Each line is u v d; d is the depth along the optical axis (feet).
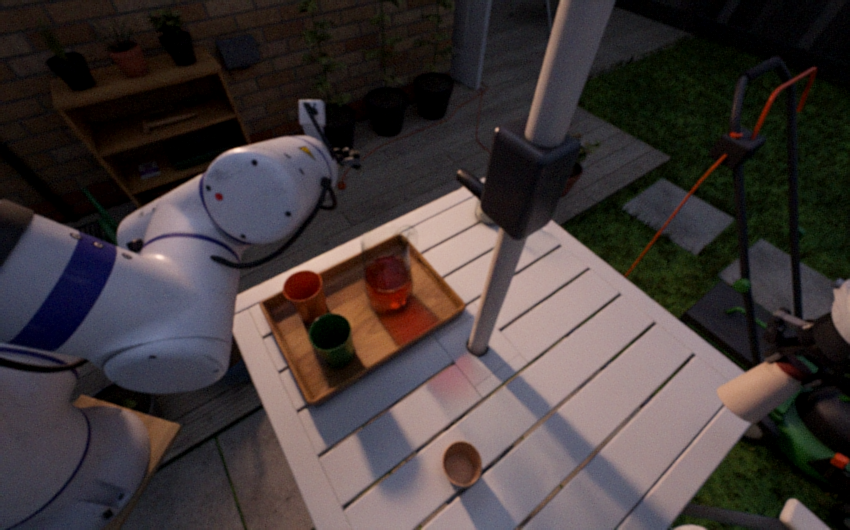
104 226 4.712
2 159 5.270
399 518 1.825
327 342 2.317
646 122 8.527
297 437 2.046
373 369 2.244
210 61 5.355
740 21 10.812
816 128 8.437
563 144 1.135
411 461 1.983
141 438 1.917
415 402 2.178
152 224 1.318
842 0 9.108
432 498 1.879
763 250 6.096
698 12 11.527
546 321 2.531
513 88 9.423
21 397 1.403
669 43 11.101
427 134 8.070
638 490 1.915
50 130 5.374
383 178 7.111
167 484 3.908
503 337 2.450
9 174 5.424
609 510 1.858
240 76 6.349
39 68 4.888
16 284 0.816
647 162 7.551
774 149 7.927
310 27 6.483
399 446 2.028
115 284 0.963
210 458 4.067
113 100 5.481
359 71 7.570
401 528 1.800
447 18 7.946
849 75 9.541
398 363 2.327
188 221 1.300
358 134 8.031
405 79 8.350
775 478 4.034
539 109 1.055
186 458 4.063
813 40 9.793
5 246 0.803
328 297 2.600
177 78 5.021
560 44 0.912
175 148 6.285
